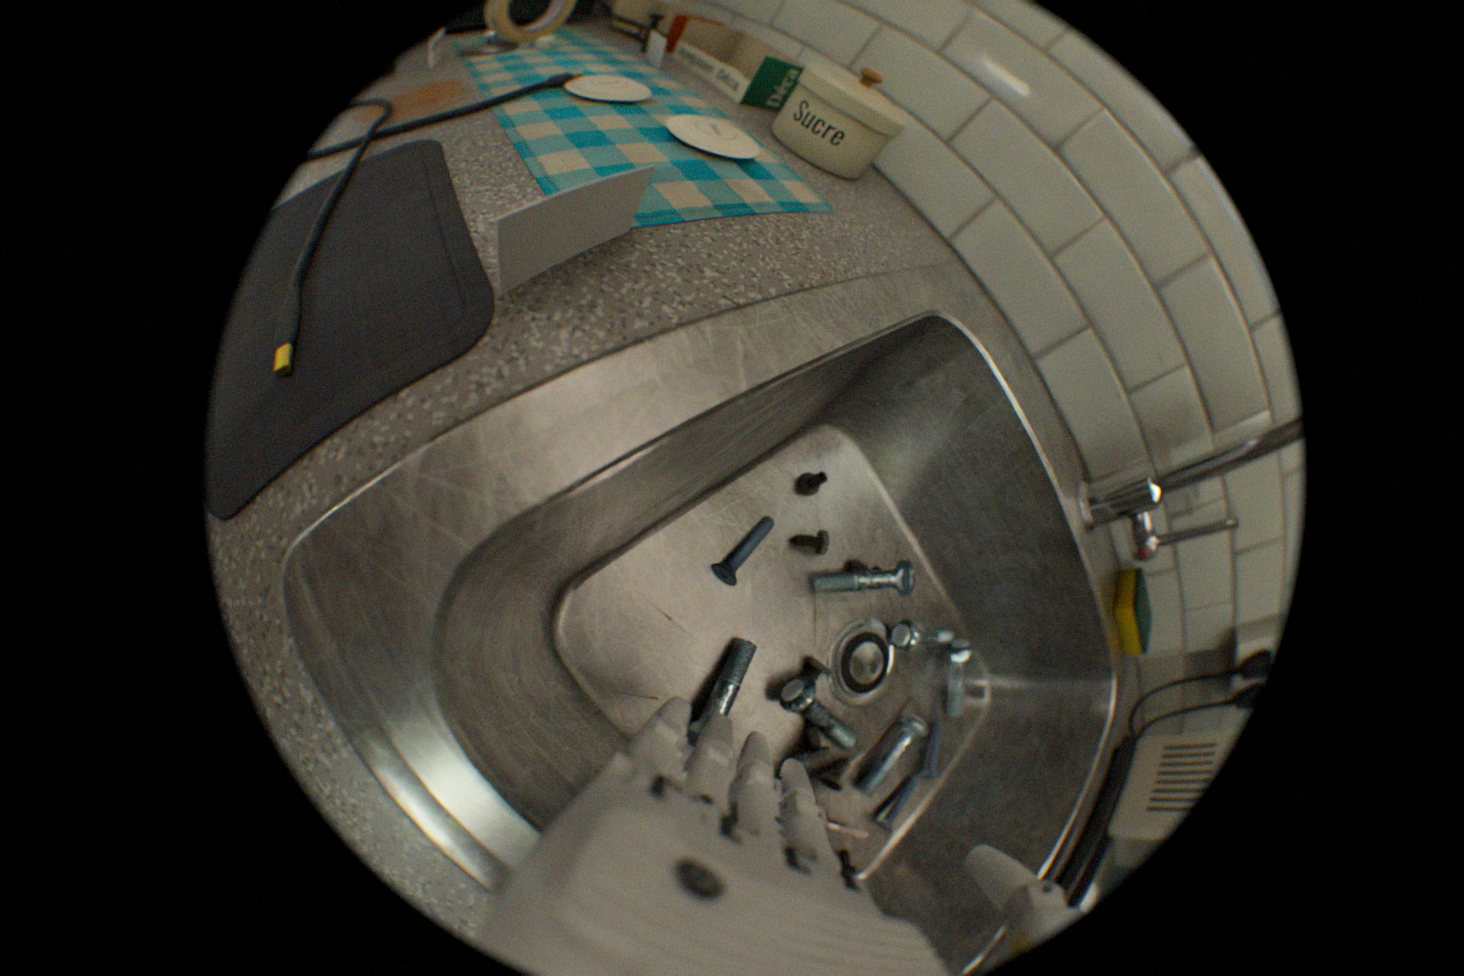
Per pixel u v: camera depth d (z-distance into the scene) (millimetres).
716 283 151
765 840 67
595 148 149
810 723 273
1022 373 276
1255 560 143
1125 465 266
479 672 95
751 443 238
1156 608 270
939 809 274
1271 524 122
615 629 242
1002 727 325
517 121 133
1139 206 145
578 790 101
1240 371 128
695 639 264
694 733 217
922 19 153
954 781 299
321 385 67
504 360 103
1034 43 109
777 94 249
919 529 377
